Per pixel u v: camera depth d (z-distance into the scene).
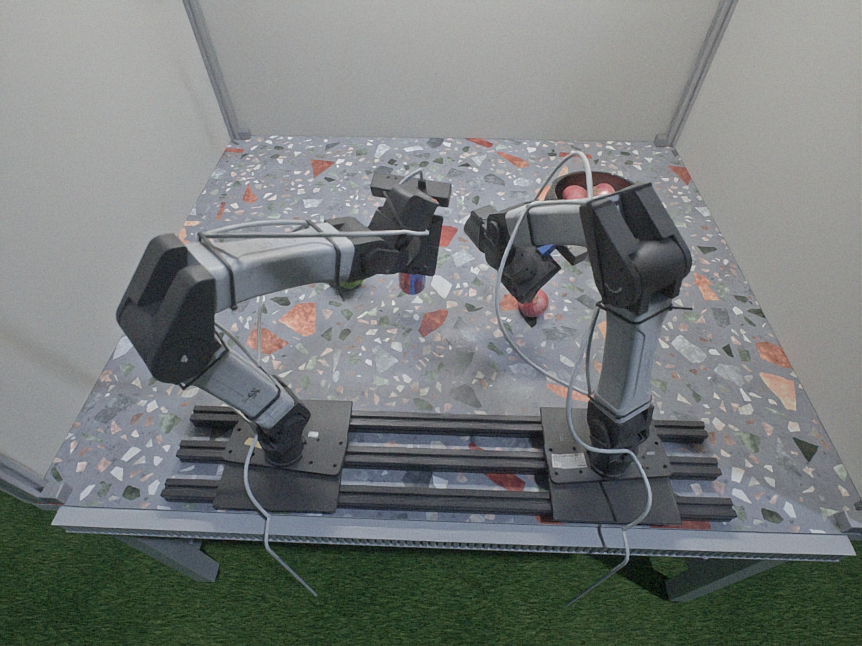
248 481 0.771
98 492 0.796
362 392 0.916
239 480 0.772
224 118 1.438
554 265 0.866
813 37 0.910
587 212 0.533
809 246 0.910
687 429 0.837
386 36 1.271
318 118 1.459
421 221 0.652
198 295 0.445
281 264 0.524
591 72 1.323
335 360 0.963
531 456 0.802
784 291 0.974
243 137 1.486
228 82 1.382
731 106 1.171
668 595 1.301
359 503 0.754
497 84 1.359
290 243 0.539
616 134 1.462
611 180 1.213
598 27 1.235
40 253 0.793
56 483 0.778
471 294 1.075
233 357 0.559
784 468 0.817
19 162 0.748
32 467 0.787
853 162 0.815
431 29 1.254
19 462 0.762
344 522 0.767
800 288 0.930
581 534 0.754
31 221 0.774
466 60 1.311
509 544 0.748
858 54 0.808
